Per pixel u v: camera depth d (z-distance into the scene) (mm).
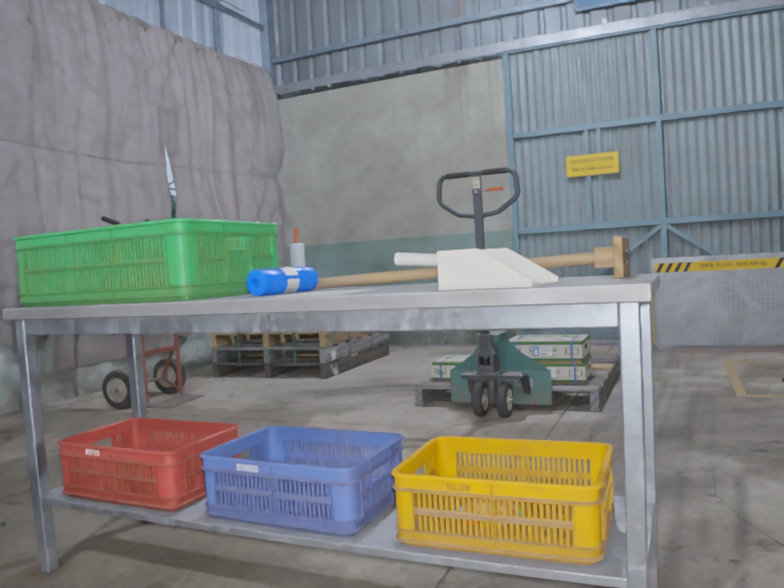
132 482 1724
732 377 3874
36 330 1706
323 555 1805
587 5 5595
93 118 4660
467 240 6128
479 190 3142
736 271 4861
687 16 5132
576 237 5690
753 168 5080
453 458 1576
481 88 5973
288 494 1438
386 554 1323
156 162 5270
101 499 1673
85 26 4653
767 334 4814
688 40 5197
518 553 1229
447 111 6120
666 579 1542
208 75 5899
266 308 1372
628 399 1109
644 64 5351
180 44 5640
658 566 1611
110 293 1587
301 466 1410
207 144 5830
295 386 4502
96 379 4716
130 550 1896
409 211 6344
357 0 6561
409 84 6254
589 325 1131
